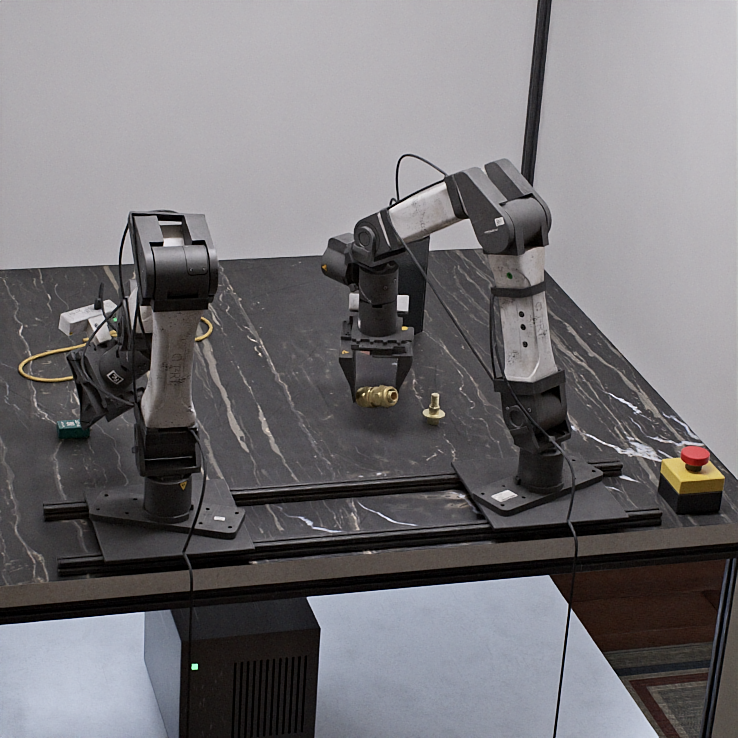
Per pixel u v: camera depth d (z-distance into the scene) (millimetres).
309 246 3621
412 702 3277
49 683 3265
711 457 2983
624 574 4152
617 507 2766
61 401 3024
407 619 3509
